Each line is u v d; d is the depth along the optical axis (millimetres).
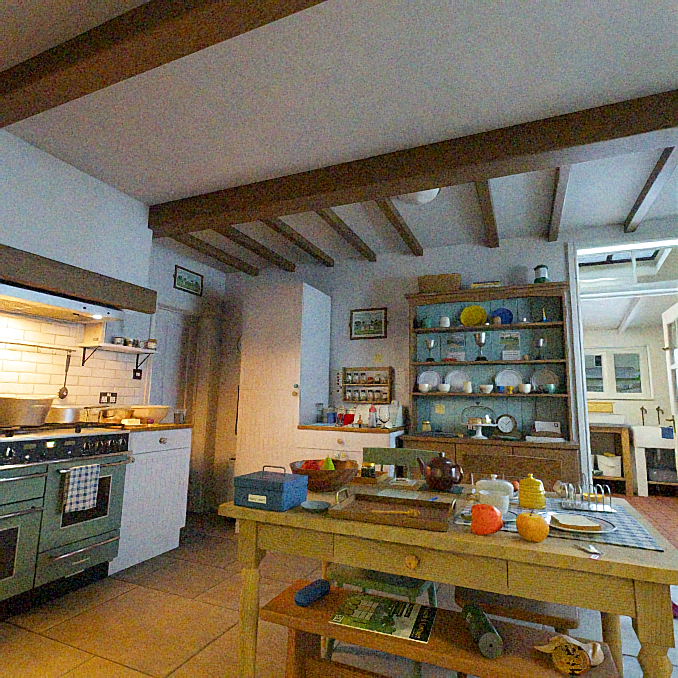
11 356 2666
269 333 3627
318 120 2079
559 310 3268
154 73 1796
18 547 2106
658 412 5695
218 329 4515
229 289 4607
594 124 1941
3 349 2630
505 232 3399
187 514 4059
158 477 2966
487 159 2115
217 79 1823
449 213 3076
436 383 3528
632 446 5457
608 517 1341
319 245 3763
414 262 3812
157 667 1757
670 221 3081
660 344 5813
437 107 1971
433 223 3254
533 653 1137
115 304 2742
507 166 2145
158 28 1439
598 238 3251
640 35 1567
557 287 3114
